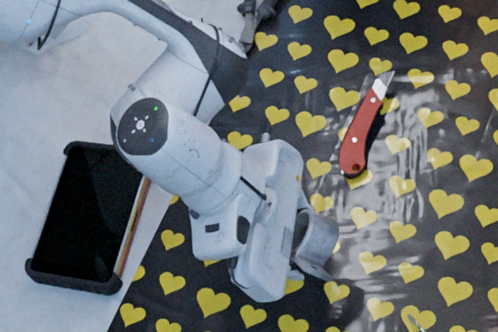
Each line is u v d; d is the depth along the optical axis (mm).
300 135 1650
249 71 1727
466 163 1561
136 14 1288
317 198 1594
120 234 1608
